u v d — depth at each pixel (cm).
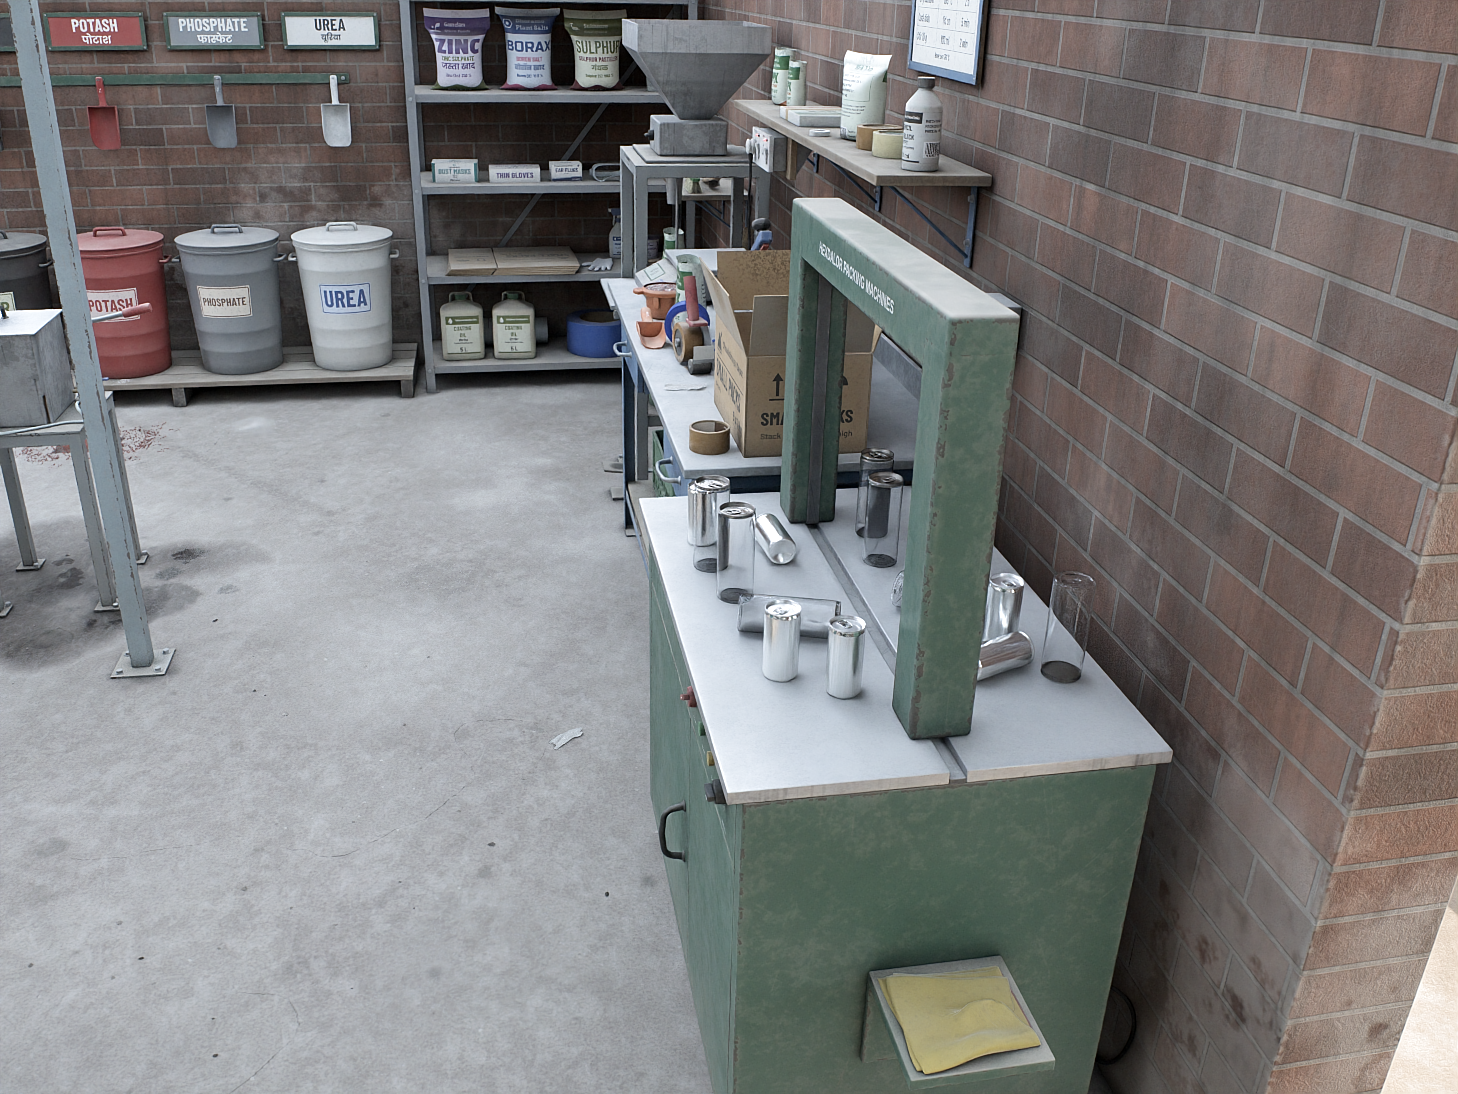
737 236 456.8
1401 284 135.9
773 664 183.6
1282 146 155.2
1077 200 211.7
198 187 547.2
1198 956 185.7
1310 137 149.7
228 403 540.1
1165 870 194.4
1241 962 174.2
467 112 555.3
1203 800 182.4
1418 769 149.1
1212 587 177.3
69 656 341.9
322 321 539.8
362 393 556.4
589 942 247.3
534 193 575.2
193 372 543.2
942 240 276.9
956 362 149.1
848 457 259.3
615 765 302.7
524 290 592.9
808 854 166.4
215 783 291.2
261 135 543.3
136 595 328.3
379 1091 212.5
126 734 308.3
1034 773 167.8
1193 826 185.6
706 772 191.3
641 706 327.2
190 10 517.7
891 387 303.7
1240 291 166.3
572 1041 224.1
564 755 306.0
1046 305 226.3
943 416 151.9
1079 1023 190.2
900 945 176.4
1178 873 190.5
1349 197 143.4
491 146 563.2
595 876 265.5
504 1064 218.8
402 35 496.3
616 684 336.8
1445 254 129.0
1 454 374.3
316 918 251.0
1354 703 147.7
